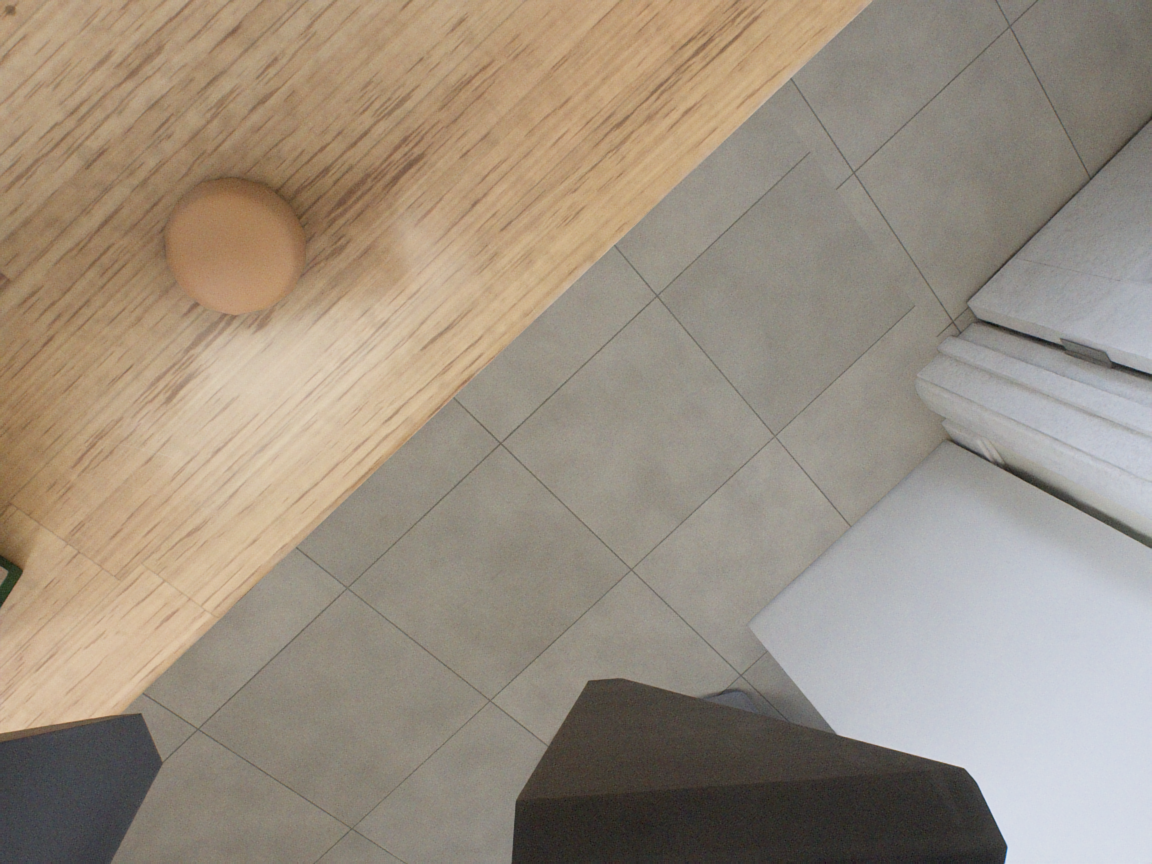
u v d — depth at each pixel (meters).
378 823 1.450
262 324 0.281
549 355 1.271
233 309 0.258
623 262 1.255
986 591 1.236
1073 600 1.140
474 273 0.292
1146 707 0.993
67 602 0.293
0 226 0.254
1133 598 1.089
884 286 1.372
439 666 1.386
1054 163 1.379
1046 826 0.978
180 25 0.250
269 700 1.331
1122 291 1.195
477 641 1.389
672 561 1.433
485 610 1.375
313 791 1.400
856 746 0.059
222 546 0.300
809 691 1.322
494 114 0.278
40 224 0.256
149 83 0.252
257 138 0.264
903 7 1.241
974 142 1.334
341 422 0.297
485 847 1.520
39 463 0.277
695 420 1.363
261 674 1.314
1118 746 0.985
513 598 1.381
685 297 1.295
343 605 1.313
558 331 1.263
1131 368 1.227
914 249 1.365
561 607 1.407
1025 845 0.979
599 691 0.116
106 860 0.128
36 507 0.281
